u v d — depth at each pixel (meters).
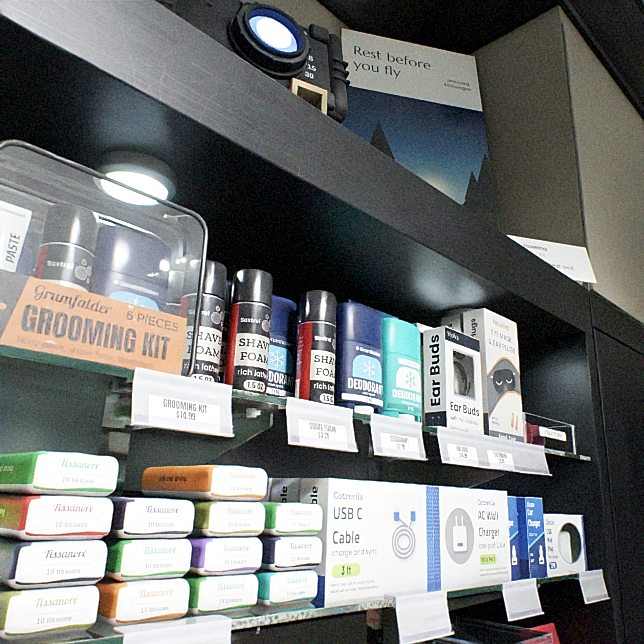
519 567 0.715
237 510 0.427
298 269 0.701
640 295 1.134
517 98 1.144
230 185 0.519
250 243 0.635
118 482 0.633
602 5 1.184
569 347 0.922
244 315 0.482
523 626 0.870
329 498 0.495
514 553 0.713
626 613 0.820
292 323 0.564
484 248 0.721
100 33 0.389
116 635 0.565
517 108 1.138
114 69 0.391
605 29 1.218
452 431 0.614
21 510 0.333
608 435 0.897
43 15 0.362
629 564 0.861
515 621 0.880
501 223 1.101
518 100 1.141
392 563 0.536
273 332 0.542
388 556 0.534
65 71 0.386
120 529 0.368
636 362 1.059
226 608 0.409
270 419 0.482
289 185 0.515
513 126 1.135
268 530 0.454
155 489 0.465
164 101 0.416
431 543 0.582
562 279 0.883
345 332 0.560
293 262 0.681
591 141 1.095
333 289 0.763
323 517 0.493
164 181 0.489
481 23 1.213
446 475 0.871
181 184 0.520
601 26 1.208
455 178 1.083
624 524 0.876
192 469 0.438
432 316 0.858
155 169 0.478
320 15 1.138
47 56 0.373
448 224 0.669
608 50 1.254
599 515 0.833
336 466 0.904
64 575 0.335
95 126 0.442
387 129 1.093
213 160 0.481
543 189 1.056
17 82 0.398
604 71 1.277
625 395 0.985
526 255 0.806
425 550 0.573
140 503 0.378
